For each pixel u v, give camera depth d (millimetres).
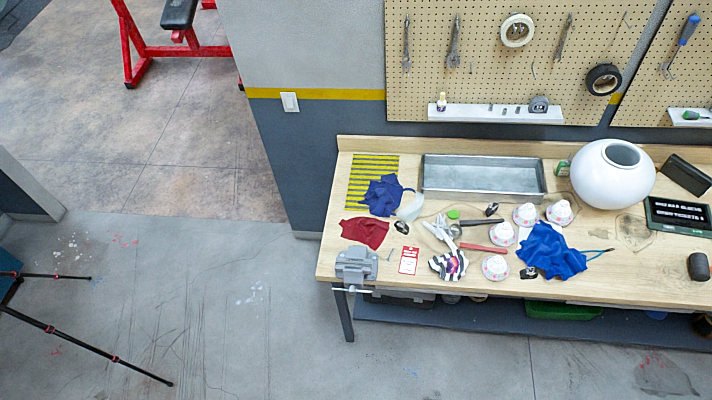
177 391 2485
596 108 1844
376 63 1833
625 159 1907
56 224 3290
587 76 1706
